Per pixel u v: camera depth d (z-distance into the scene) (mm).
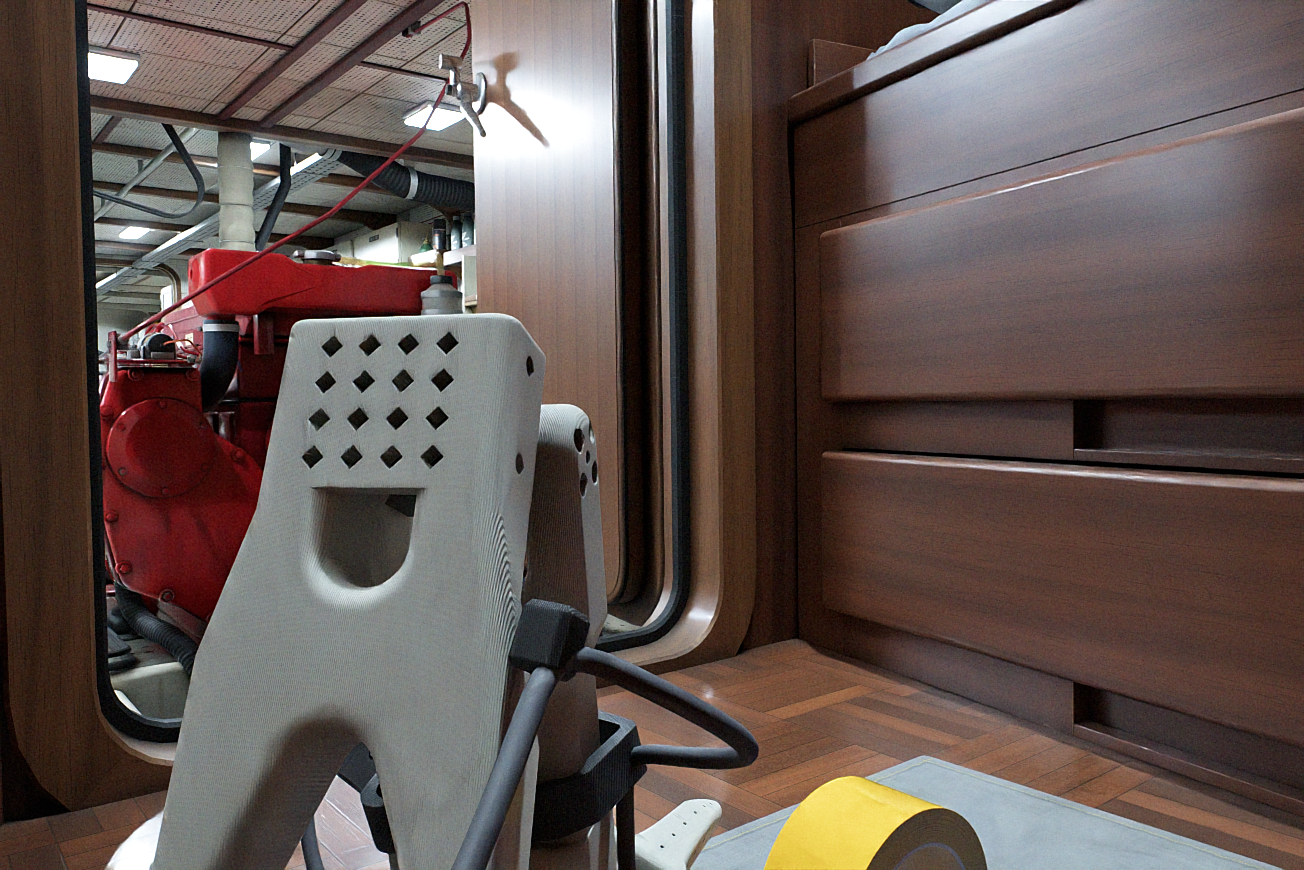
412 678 170
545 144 1244
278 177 4564
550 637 166
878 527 884
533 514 213
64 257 607
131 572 1659
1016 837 560
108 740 627
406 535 235
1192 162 611
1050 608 717
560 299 1213
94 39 2246
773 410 1011
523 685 173
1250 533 585
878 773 658
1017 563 743
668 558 1017
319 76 2506
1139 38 663
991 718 770
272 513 186
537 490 211
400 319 194
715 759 214
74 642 614
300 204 5450
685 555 984
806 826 382
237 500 1764
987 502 768
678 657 921
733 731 187
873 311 882
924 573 833
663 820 374
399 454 189
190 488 1705
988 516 767
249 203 2946
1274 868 519
